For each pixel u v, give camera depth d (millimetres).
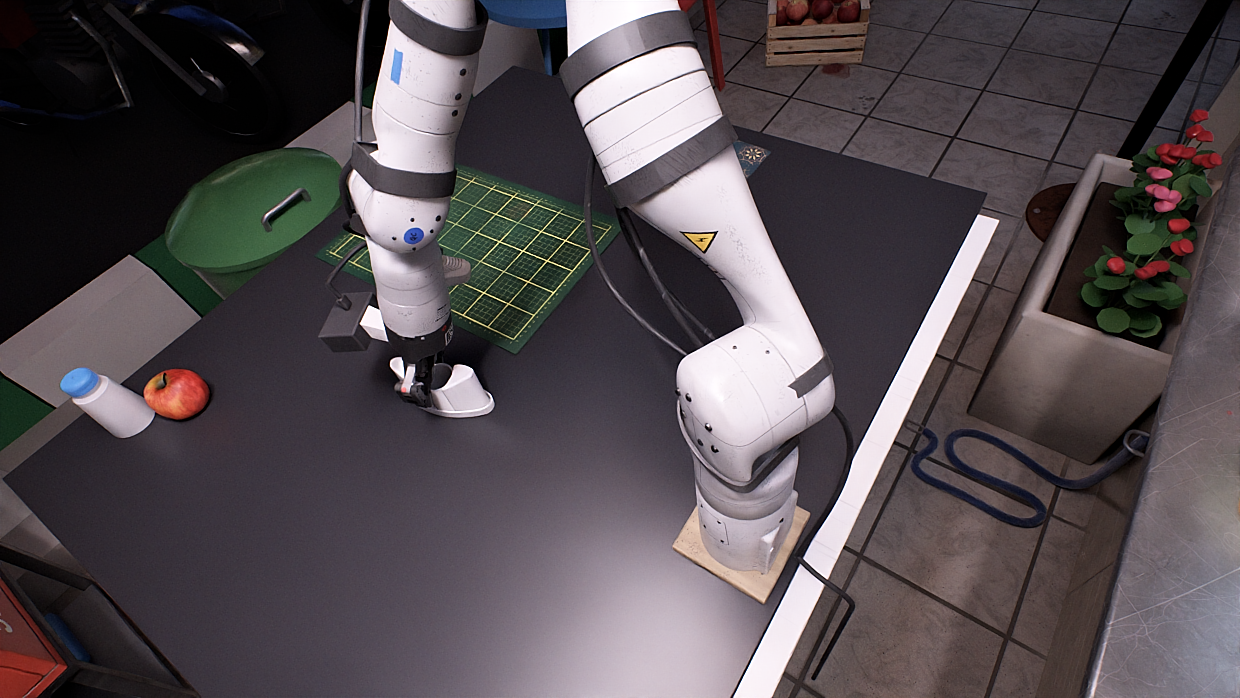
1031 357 1388
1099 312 1351
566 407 863
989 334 1770
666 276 982
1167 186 1324
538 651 684
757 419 450
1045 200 2010
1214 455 535
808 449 783
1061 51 2485
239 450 888
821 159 1097
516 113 1297
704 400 454
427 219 568
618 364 894
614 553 736
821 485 754
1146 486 527
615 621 692
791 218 1022
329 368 956
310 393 933
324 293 1054
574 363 905
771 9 2525
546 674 670
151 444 914
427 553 765
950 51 2576
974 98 2383
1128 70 2364
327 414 906
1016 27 2617
